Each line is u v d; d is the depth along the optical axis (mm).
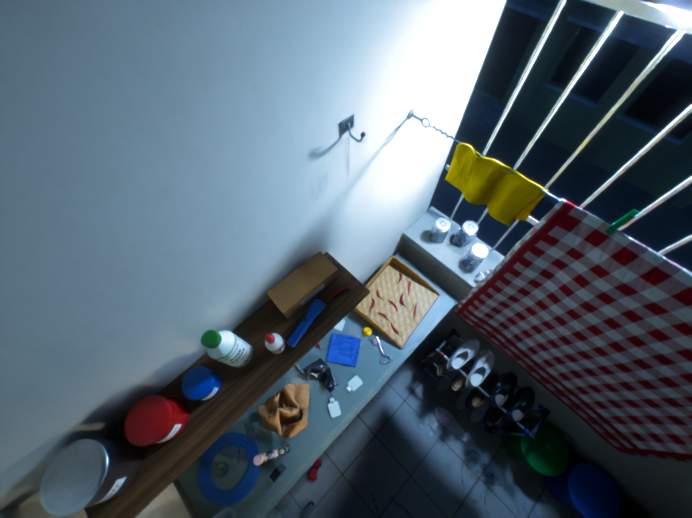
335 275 900
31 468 620
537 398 1672
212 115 411
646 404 814
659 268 573
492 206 768
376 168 856
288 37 417
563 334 875
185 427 748
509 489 1790
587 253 659
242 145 478
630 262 602
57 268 394
